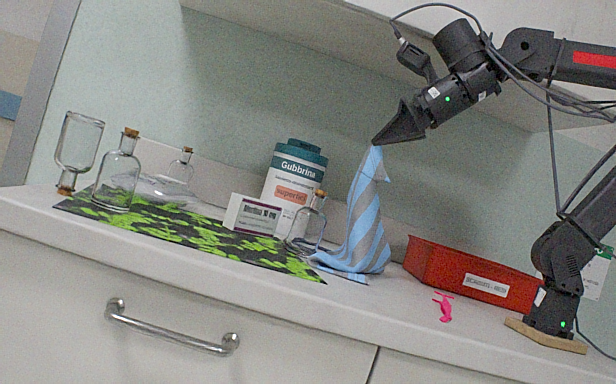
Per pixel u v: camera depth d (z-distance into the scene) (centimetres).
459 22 69.3
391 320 51.0
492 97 97.0
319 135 108.1
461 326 58.2
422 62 71.0
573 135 114.9
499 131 112.7
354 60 104.6
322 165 93.7
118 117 103.2
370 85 108.9
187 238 57.3
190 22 104.1
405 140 73.9
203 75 104.9
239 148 106.3
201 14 104.3
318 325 50.1
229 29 105.1
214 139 105.7
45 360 49.6
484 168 112.6
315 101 107.7
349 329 50.4
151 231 54.2
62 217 47.1
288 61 106.7
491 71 67.8
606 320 118.0
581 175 115.5
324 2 76.5
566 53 65.7
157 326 47.4
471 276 86.7
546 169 114.4
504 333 62.2
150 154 102.2
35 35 274.3
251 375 52.0
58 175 102.3
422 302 67.0
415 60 71.4
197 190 103.5
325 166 95.0
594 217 63.6
